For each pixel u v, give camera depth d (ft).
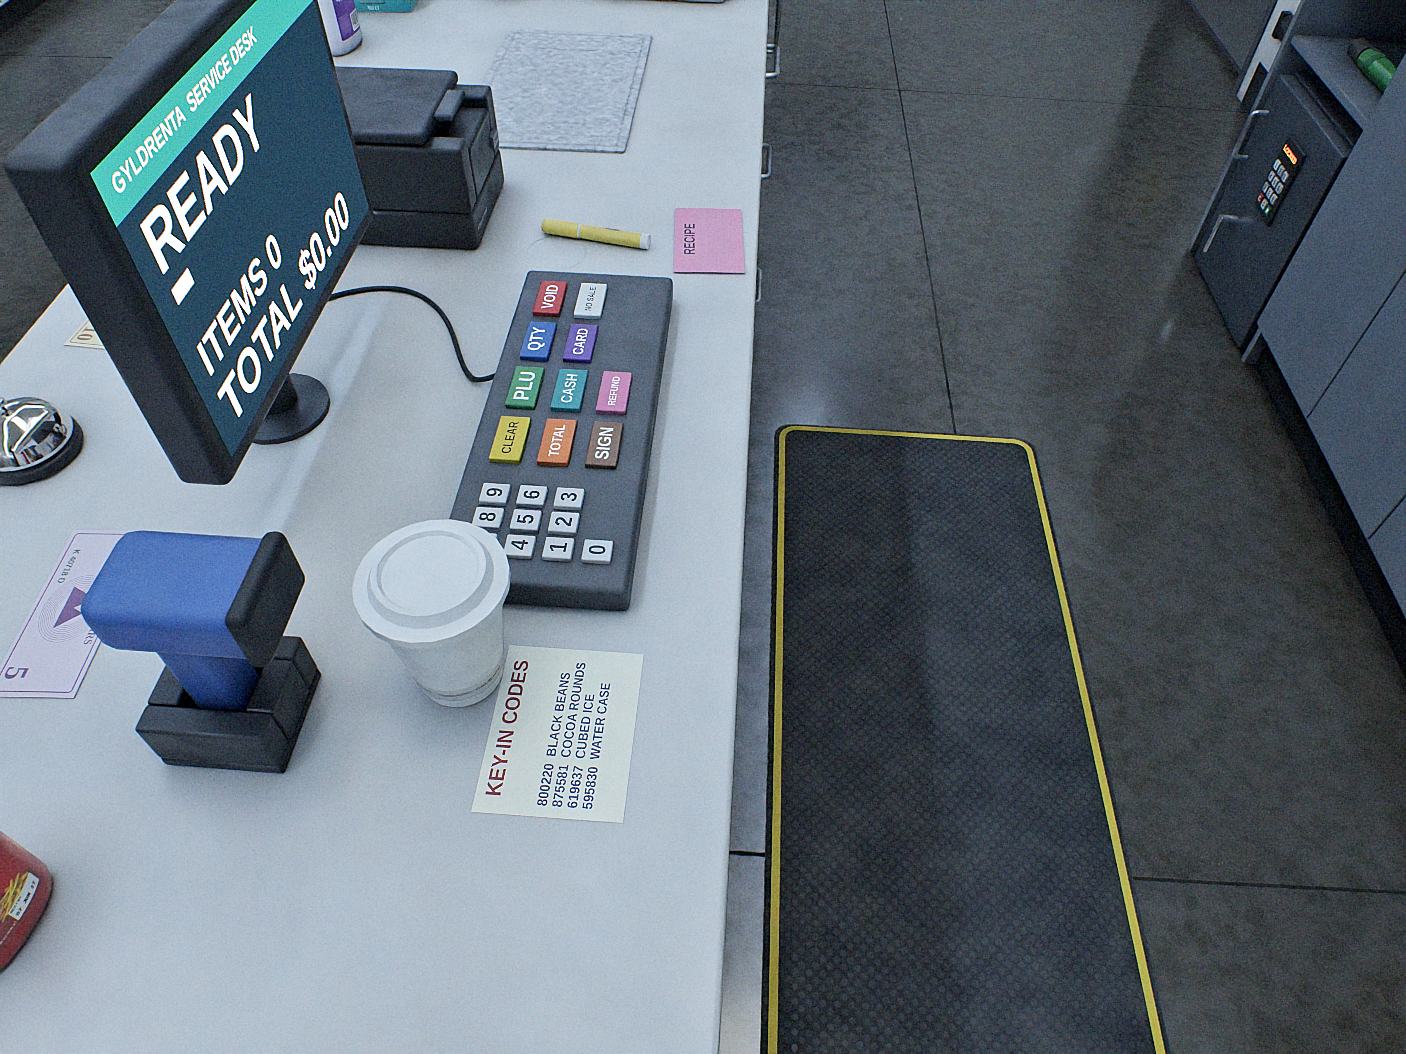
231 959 1.807
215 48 1.994
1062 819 5.146
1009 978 4.603
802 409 7.306
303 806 2.014
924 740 5.445
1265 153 7.607
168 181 1.866
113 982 1.772
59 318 3.085
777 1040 4.417
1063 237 8.971
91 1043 1.702
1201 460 7.041
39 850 1.934
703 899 1.907
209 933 1.838
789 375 7.564
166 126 1.845
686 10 4.825
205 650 1.718
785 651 5.834
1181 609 6.135
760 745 5.443
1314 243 6.771
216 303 2.075
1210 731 5.554
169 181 1.870
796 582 6.170
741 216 3.556
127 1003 1.749
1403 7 7.101
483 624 1.910
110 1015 1.734
